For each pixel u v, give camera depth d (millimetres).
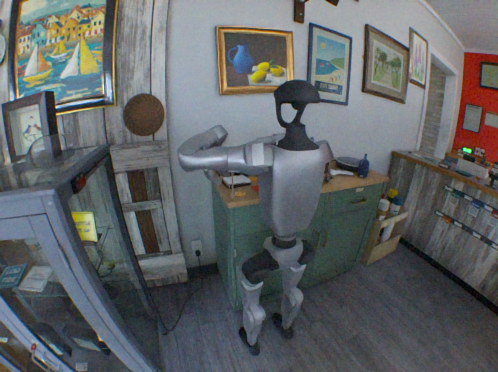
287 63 1150
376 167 1866
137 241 1186
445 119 2391
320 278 1379
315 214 1096
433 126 2924
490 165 2013
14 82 534
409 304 1204
